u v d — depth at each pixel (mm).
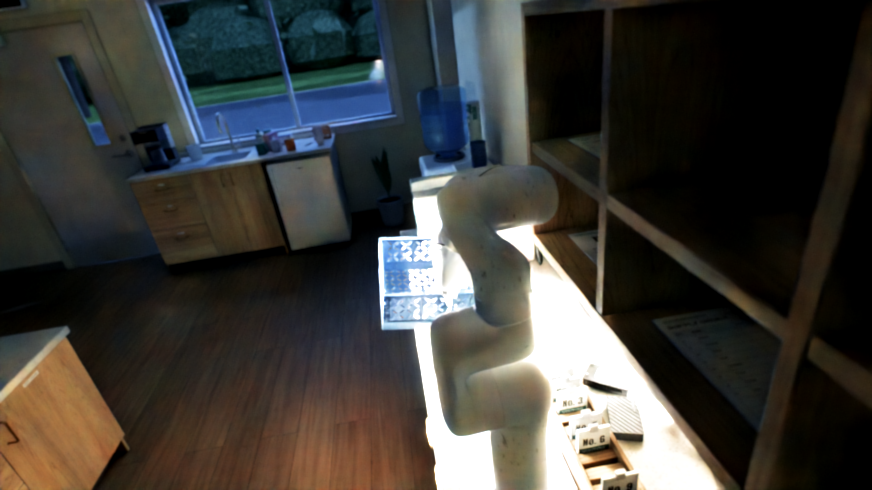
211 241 4083
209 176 3839
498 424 698
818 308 298
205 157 4121
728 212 482
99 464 2112
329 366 2743
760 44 513
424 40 4108
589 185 617
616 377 1092
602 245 607
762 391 496
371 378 2601
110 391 2804
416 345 2813
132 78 3965
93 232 4498
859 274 290
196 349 3082
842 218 270
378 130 4399
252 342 3069
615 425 971
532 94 797
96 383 2893
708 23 497
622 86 515
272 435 2320
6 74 3843
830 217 278
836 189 271
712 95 532
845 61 528
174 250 4078
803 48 521
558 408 970
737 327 591
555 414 970
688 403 499
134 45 3861
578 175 647
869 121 246
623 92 518
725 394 499
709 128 549
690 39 502
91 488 2040
